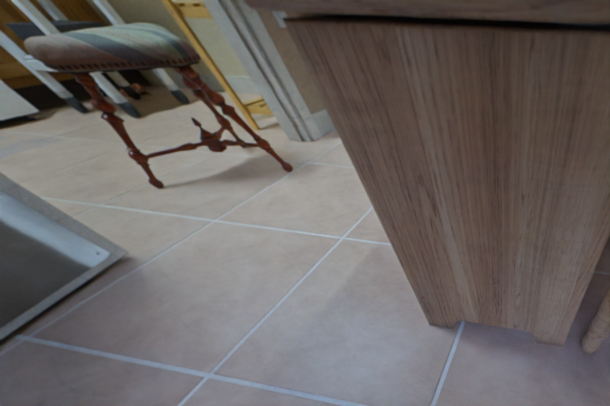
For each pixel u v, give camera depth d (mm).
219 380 464
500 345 519
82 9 1404
